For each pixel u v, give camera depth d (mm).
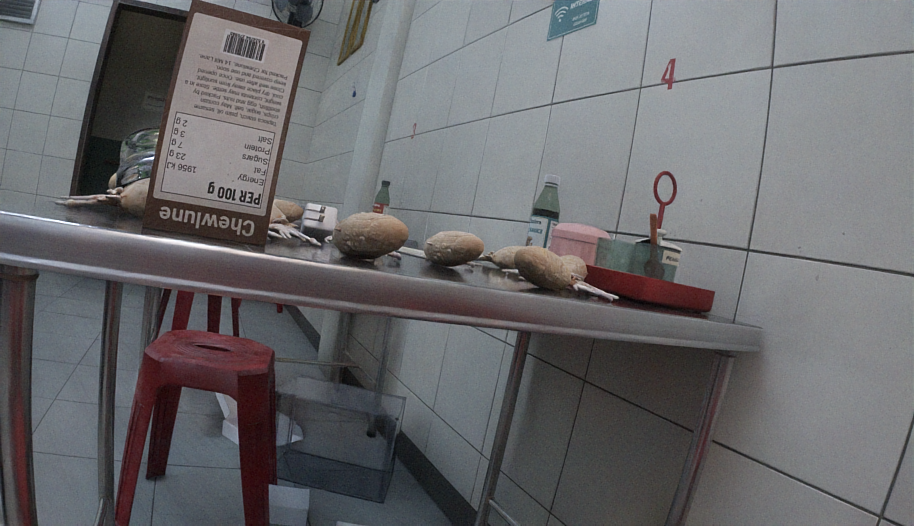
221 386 980
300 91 4023
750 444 687
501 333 1322
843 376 580
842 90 615
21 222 287
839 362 589
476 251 598
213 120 387
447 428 1495
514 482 1181
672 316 573
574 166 1154
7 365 315
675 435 813
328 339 2534
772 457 651
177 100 370
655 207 928
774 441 654
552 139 1240
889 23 546
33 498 340
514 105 1416
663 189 915
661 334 568
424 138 1959
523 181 1328
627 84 1027
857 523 519
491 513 1237
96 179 4488
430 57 2040
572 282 595
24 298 320
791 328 661
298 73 417
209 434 1594
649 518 824
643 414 883
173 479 1264
